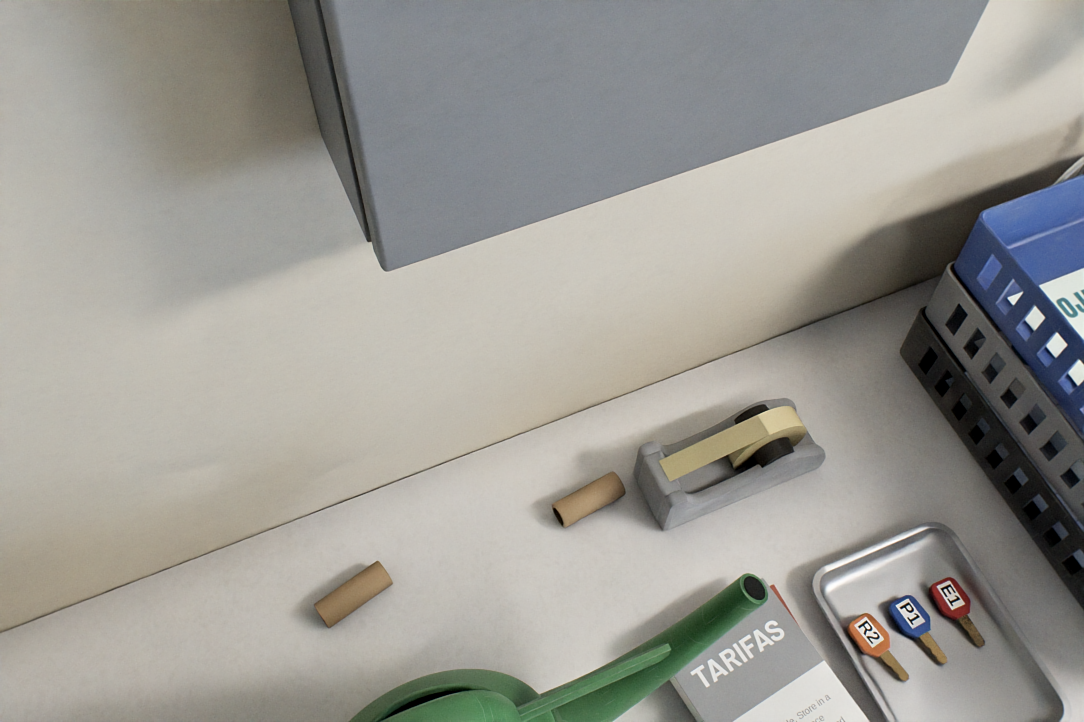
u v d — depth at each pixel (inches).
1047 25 26.65
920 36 18.32
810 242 31.31
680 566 31.82
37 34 15.39
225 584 31.37
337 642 30.52
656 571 31.73
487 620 30.89
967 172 31.73
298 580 31.46
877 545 31.52
